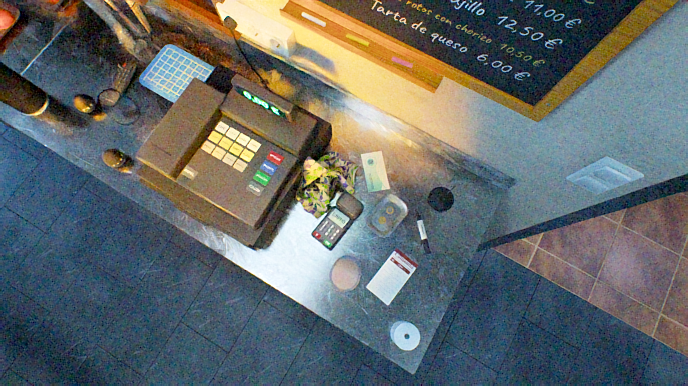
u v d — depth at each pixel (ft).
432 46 2.616
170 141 3.461
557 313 6.498
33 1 4.580
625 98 2.219
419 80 2.735
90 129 4.154
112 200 7.062
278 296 6.602
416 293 3.690
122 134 4.137
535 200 3.894
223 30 4.020
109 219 6.970
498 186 3.942
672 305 6.520
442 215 3.883
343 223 3.771
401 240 3.822
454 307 6.534
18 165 7.250
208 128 3.596
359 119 4.161
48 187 7.135
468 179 3.978
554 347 6.363
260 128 3.487
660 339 6.384
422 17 2.429
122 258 6.789
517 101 2.619
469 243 3.809
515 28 2.131
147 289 6.650
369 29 2.774
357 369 6.298
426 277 3.728
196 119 3.514
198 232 3.858
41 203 7.058
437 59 2.706
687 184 2.555
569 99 2.452
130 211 7.006
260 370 6.306
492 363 6.305
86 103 4.051
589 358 6.316
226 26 3.606
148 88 4.276
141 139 4.120
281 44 3.522
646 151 2.497
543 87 2.406
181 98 3.570
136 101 4.236
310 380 6.261
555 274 6.662
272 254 3.796
